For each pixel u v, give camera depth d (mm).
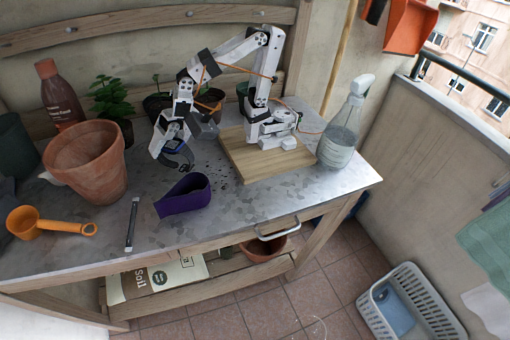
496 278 359
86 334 633
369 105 998
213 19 477
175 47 523
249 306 982
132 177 422
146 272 775
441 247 835
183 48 534
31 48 342
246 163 455
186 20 456
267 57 332
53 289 561
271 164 459
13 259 260
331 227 641
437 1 665
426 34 666
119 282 744
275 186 440
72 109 404
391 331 729
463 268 730
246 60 629
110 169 317
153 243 329
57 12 343
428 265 909
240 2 496
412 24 648
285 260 961
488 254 381
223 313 945
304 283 1084
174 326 872
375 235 1257
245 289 1043
